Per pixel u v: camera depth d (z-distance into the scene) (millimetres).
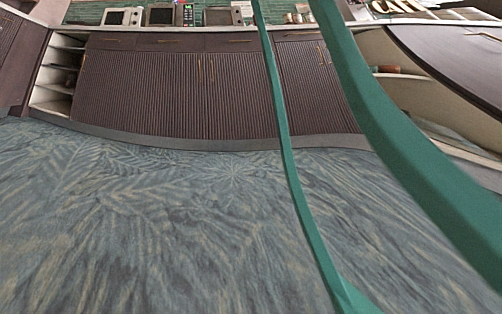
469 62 823
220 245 325
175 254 309
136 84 1015
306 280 310
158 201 420
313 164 590
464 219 95
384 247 384
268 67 446
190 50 1109
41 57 1203
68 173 499
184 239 330
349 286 241
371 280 336
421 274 370
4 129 742
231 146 805
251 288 289
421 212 484
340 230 385
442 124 807
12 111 942
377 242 387
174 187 490
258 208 404
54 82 1295
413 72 854
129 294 276
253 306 278
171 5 1446
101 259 305
